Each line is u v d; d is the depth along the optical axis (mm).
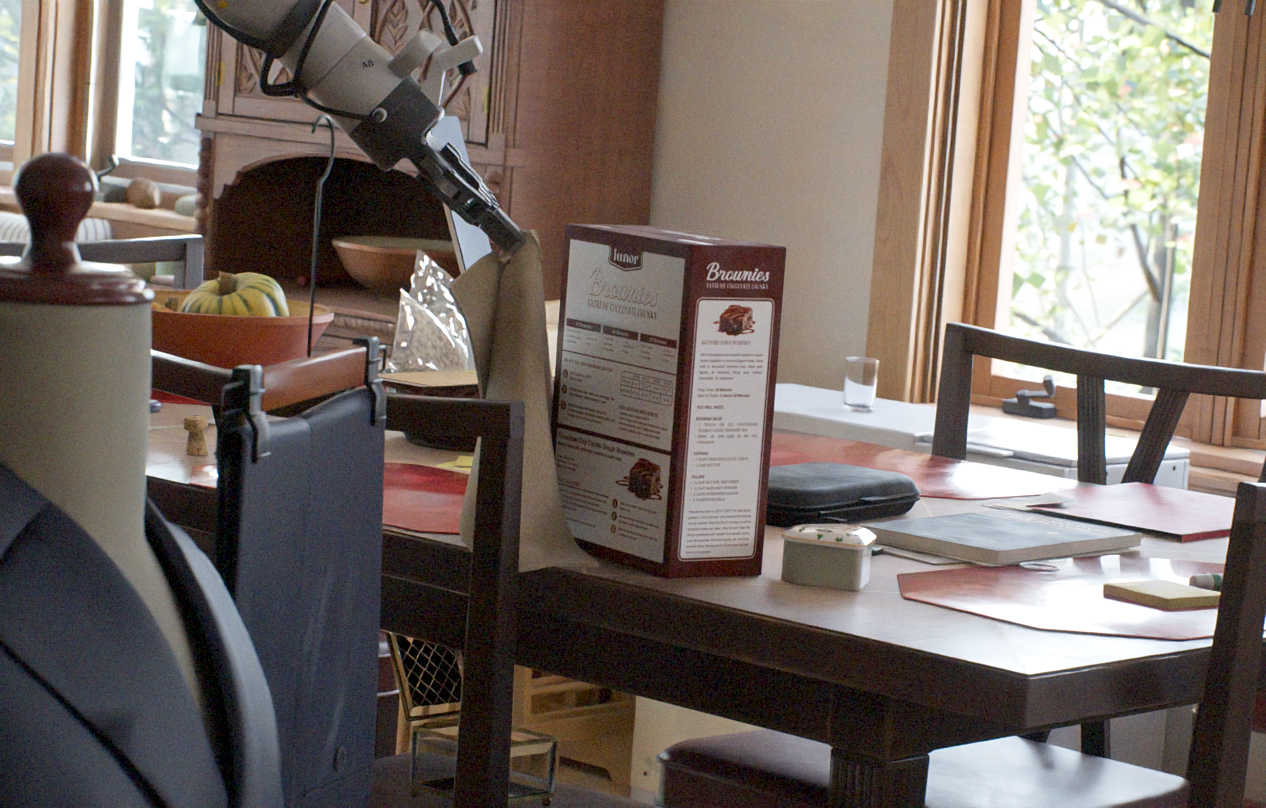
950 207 5457
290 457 2270
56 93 6944
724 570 2911
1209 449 5155
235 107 5980
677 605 2803
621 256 2933
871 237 5518
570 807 3288
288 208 6204
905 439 4885
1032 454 4754
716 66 5730
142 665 1845
